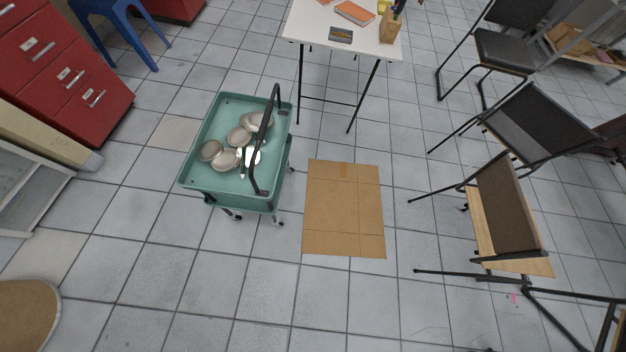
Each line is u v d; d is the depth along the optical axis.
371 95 1.863
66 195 1.188
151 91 1.589
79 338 0.930
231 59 1.852
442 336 1.102
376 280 1.185
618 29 2.344
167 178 1.303
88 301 0.991
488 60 1.508
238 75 1.775
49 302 0.933
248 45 1.965
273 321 1.043
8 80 0.851
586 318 1.231
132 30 1.444
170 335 0.972
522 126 1.025
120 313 0.985
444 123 1.816
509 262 0.883
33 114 0.993
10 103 0.929
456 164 1.629
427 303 1.164
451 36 2.487
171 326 0.987
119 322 0.971
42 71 0.951
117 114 1.348
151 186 1.269
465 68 2.226
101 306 0.988
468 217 1.435
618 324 0.828
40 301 0.903
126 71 1.647
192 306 1.031
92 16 1.647
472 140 1.765
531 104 0.942
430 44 2.353
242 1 2.283
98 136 1.251
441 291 1.201
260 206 0.916
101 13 1.321
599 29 2.382
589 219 1.549
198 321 1.007
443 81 2.079
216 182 0.712
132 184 1.260
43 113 0.979
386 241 1.292
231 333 1.002
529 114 0.970
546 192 1.613
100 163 1.279
